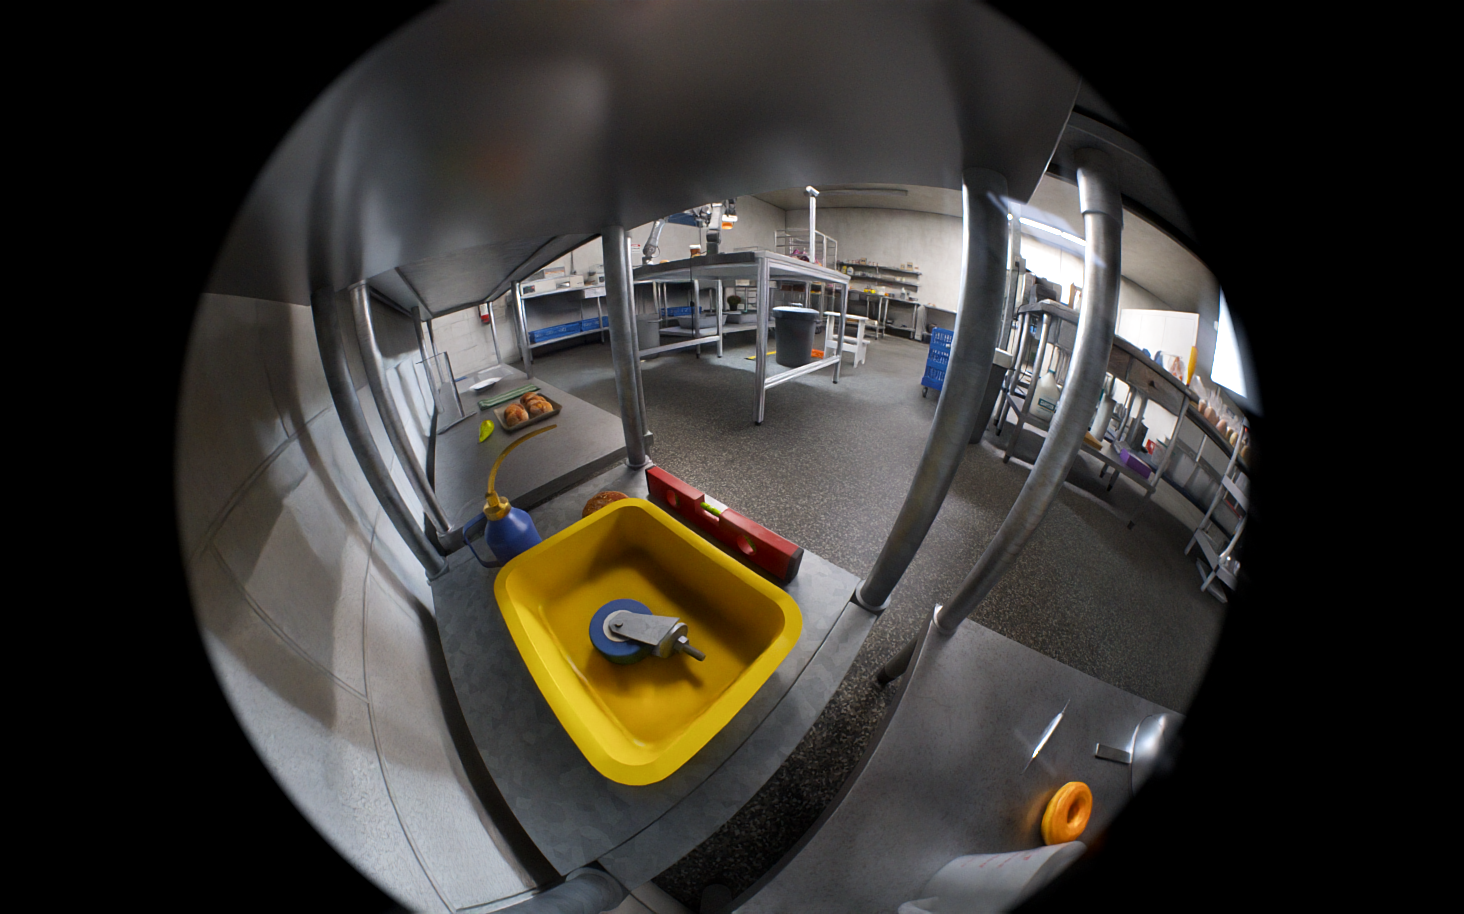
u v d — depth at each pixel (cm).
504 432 92.0
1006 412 132.0
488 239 27.0
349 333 28.0
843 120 9.1
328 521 15.3
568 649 28.0
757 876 15.2
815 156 15.0
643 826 12.6
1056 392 82.5
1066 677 15.6
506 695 21.8
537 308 356.6
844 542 80.6
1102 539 54.9
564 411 105.1
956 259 426.0
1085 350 10.9
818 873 8.4
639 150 14.6
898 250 512.4
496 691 21.9
